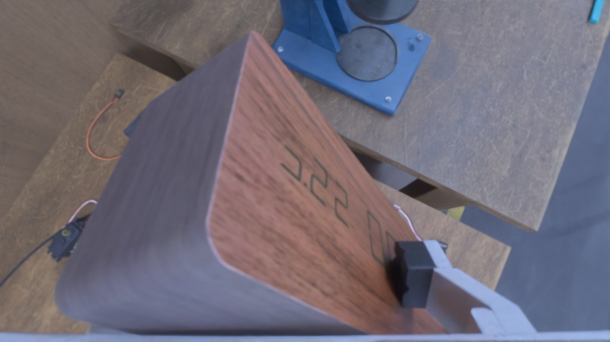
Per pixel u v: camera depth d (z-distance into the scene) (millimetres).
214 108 67
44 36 362
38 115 398
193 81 87
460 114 391
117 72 456
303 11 348
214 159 54
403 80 387
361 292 84
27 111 383
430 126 389
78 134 438
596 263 1111
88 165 428
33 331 385
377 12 284
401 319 104
